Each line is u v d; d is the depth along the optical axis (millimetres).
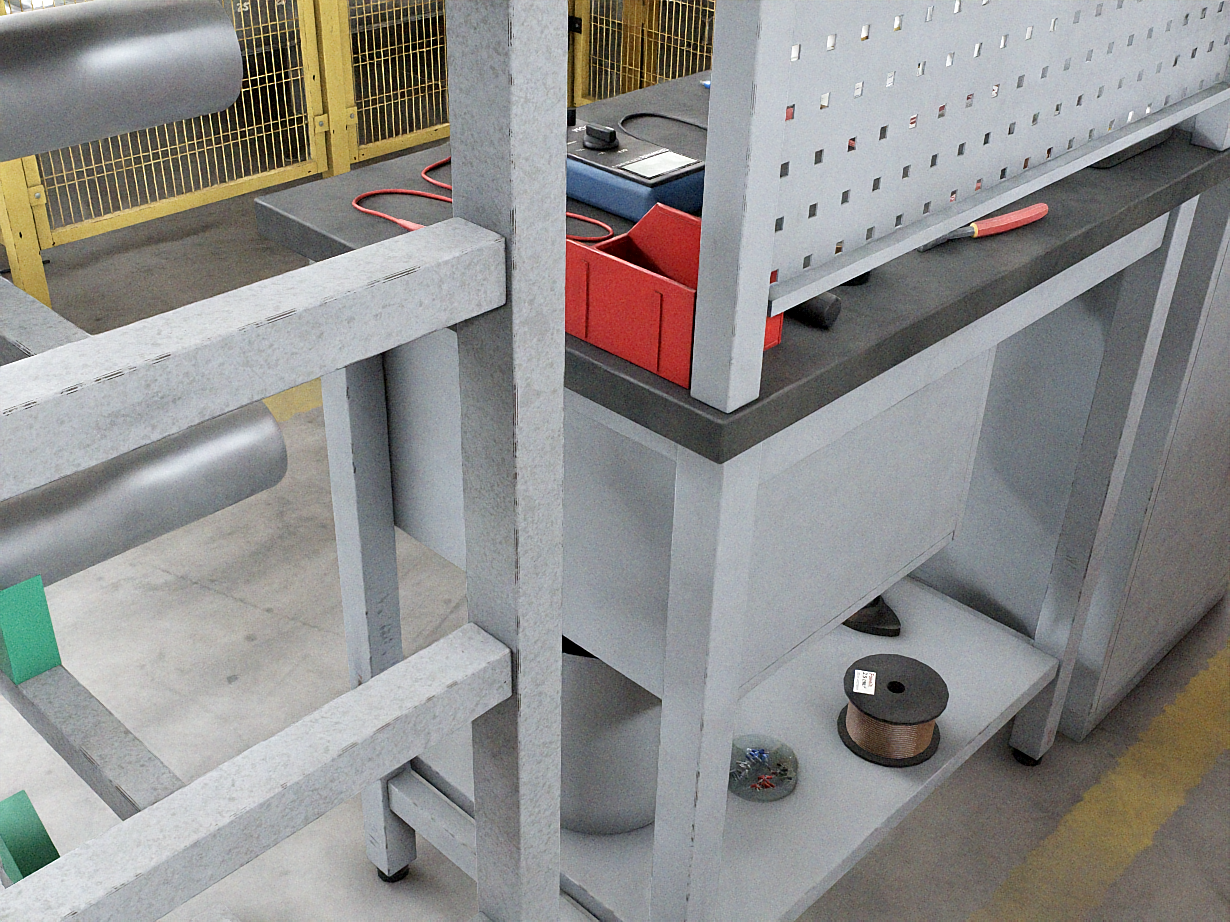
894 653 1782
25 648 836
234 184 3127
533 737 918
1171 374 1630
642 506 1137
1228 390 1779
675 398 948
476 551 858
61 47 751
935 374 1197
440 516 1367
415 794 1574
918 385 1181
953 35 982
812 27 856
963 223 1074
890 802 1557
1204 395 1710
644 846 1491
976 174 1089
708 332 913
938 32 965
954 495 1399
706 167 861
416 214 1222
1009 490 1856
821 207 943
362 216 1214
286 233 1225
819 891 1466
